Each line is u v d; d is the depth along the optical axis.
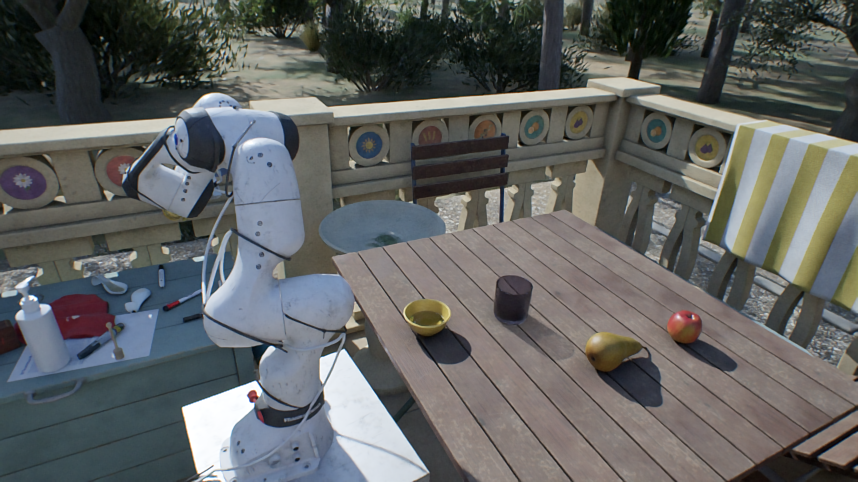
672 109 2.077
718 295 2.110
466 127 2.038
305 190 1.770
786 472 1.649
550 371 0.981
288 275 1.888
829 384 0.979
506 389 0.933
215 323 0.810
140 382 1.290
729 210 1.936
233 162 0.836
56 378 1.188
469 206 2.240
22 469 1.251
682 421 0.881
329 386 1.176
